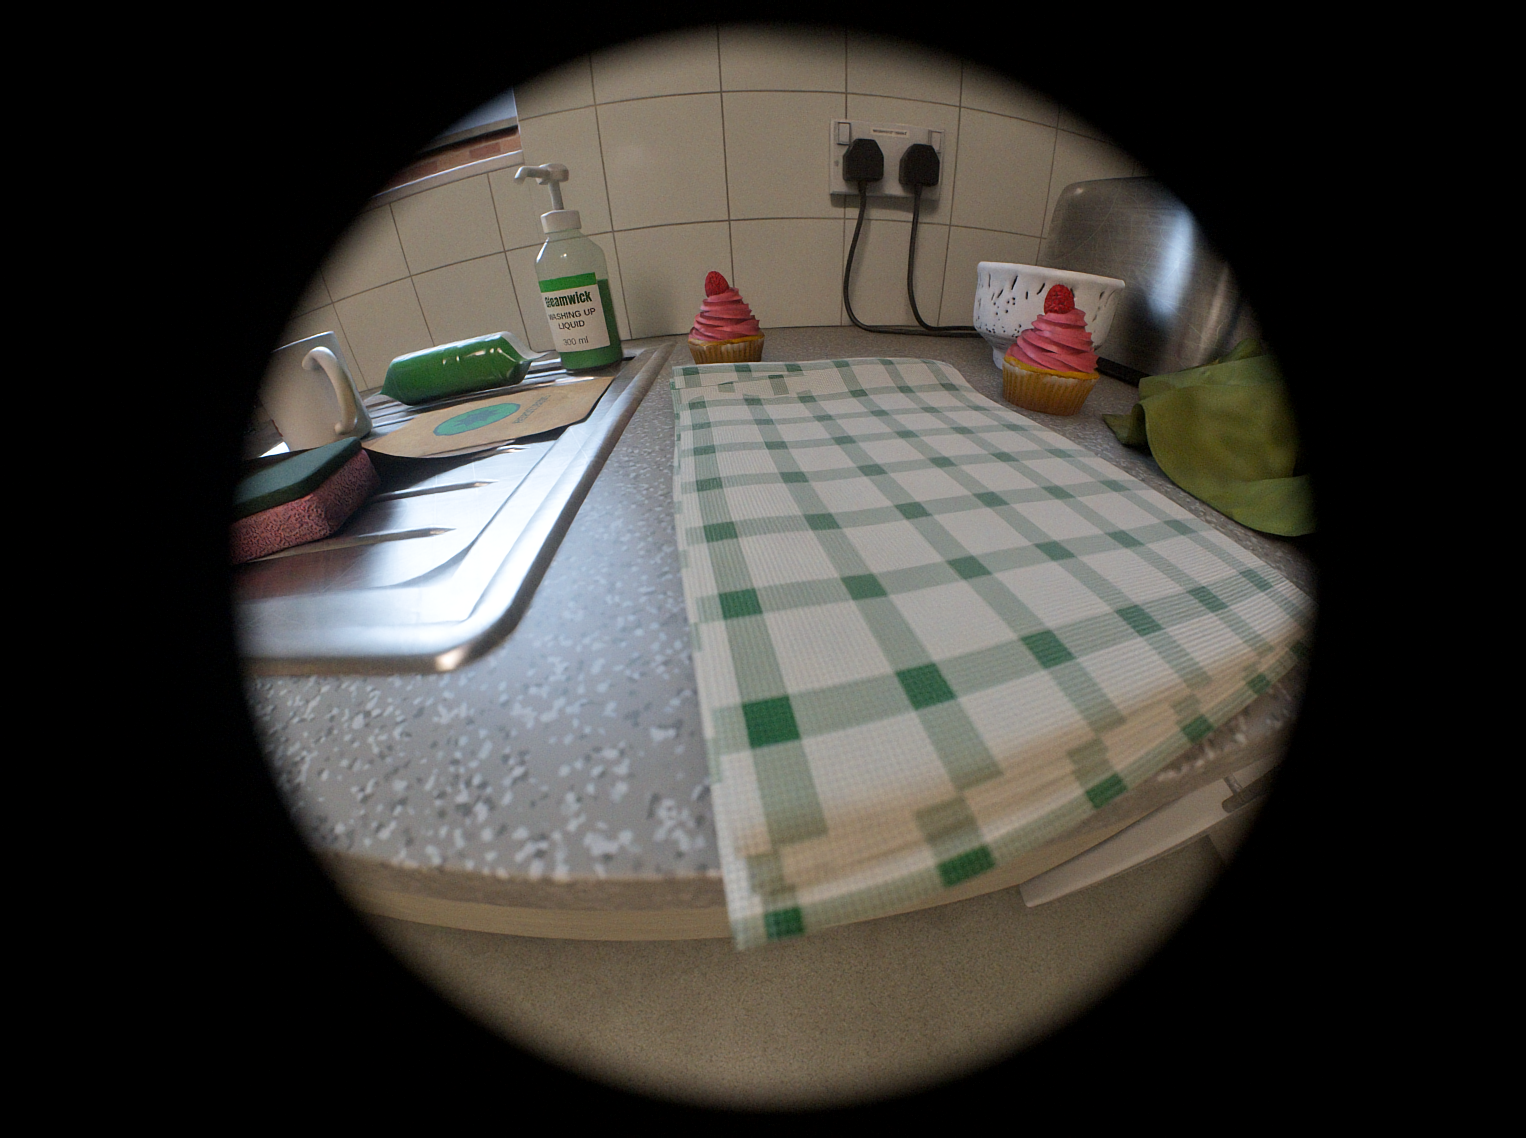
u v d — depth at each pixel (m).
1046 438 0.194
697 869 0.063
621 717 0.087
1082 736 0.070
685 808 0.072
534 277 0.456
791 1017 0.564
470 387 0.344
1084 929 0.617
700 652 0.099
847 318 0.536
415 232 0.388
